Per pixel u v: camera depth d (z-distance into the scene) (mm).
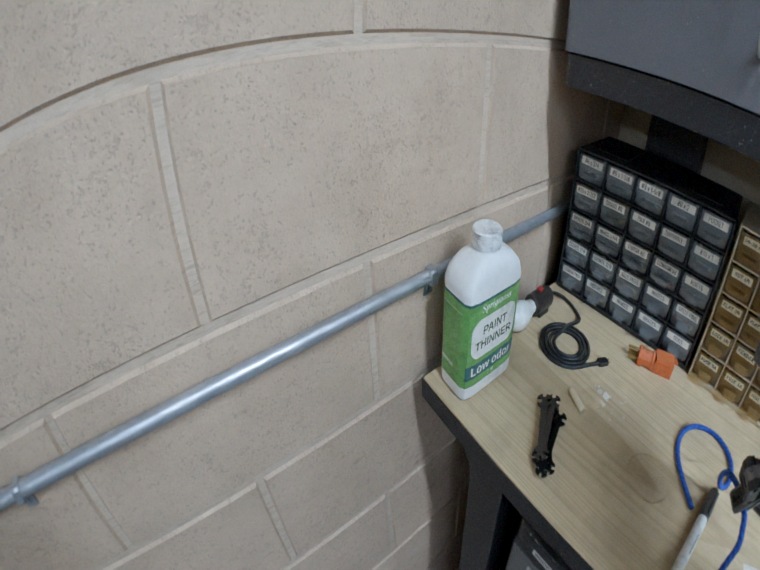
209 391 328
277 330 387
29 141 156
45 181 175
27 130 154
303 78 318
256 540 457
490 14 446
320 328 411
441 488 804
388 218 448
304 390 441
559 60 580
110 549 283
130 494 296
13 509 174
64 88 169
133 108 219
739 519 374
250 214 325
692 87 393
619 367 590
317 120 342
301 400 442
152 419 287
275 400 413
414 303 533
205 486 371
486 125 519
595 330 659
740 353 492
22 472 186
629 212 600
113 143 214
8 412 171
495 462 455
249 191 317
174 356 306
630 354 599
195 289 308
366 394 525
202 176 280
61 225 195
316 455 492
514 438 481
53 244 192
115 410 268
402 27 370
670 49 401
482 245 455
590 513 402
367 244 439
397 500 689
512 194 619
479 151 521
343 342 462
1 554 152
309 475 494
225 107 276
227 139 286
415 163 449
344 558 631
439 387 540
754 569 320
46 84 156
